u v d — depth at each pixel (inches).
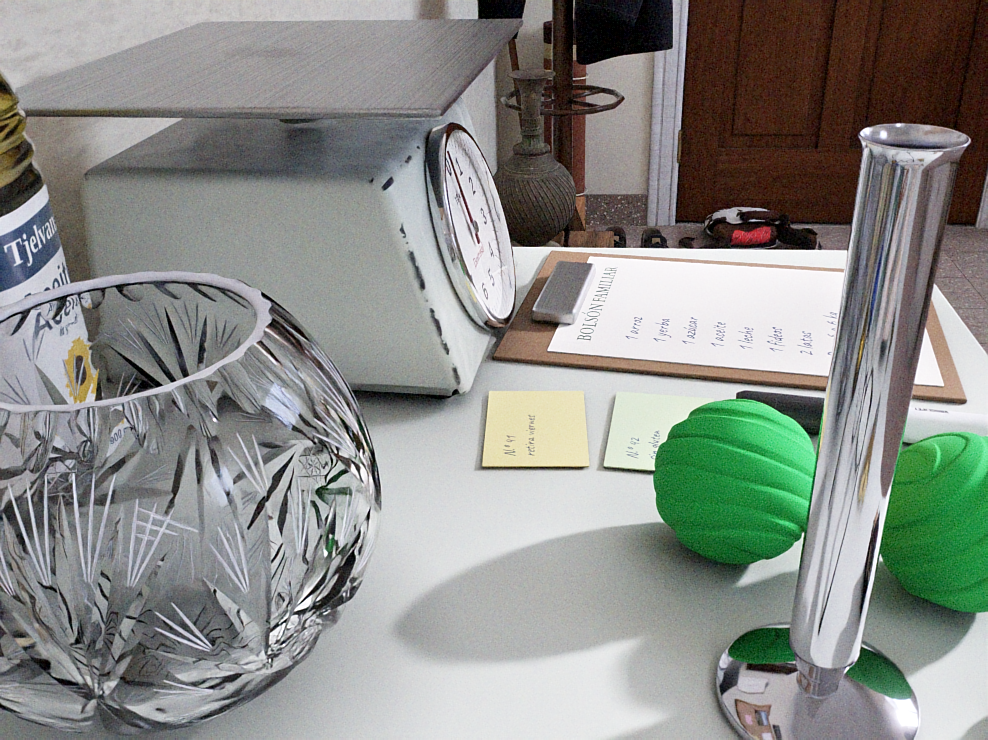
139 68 19.58
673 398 19.54
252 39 22.42
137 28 26.92
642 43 67.14
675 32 107.52
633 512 16.36
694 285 24.45
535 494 16.92
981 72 106.09
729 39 108.06
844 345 10.01
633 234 115.89
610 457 17.70
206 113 16.18
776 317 22.61
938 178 8.90
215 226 18.49
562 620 14.10
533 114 58.67
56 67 23.04
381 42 21.43
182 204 18.39
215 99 16.69
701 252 26.88
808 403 18.06
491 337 22.54
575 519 16.24
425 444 18.49
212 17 31.95
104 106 16.51
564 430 18.59
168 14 28.78
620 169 115.94
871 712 11.90
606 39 69.32
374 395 20.27
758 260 26.21
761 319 22.54
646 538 15.73
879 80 107.97
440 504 16.75
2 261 14.12
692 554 15.33
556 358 21.23
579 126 109.22
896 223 9.14
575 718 12.49
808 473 13.98
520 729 12.36
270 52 20.75
